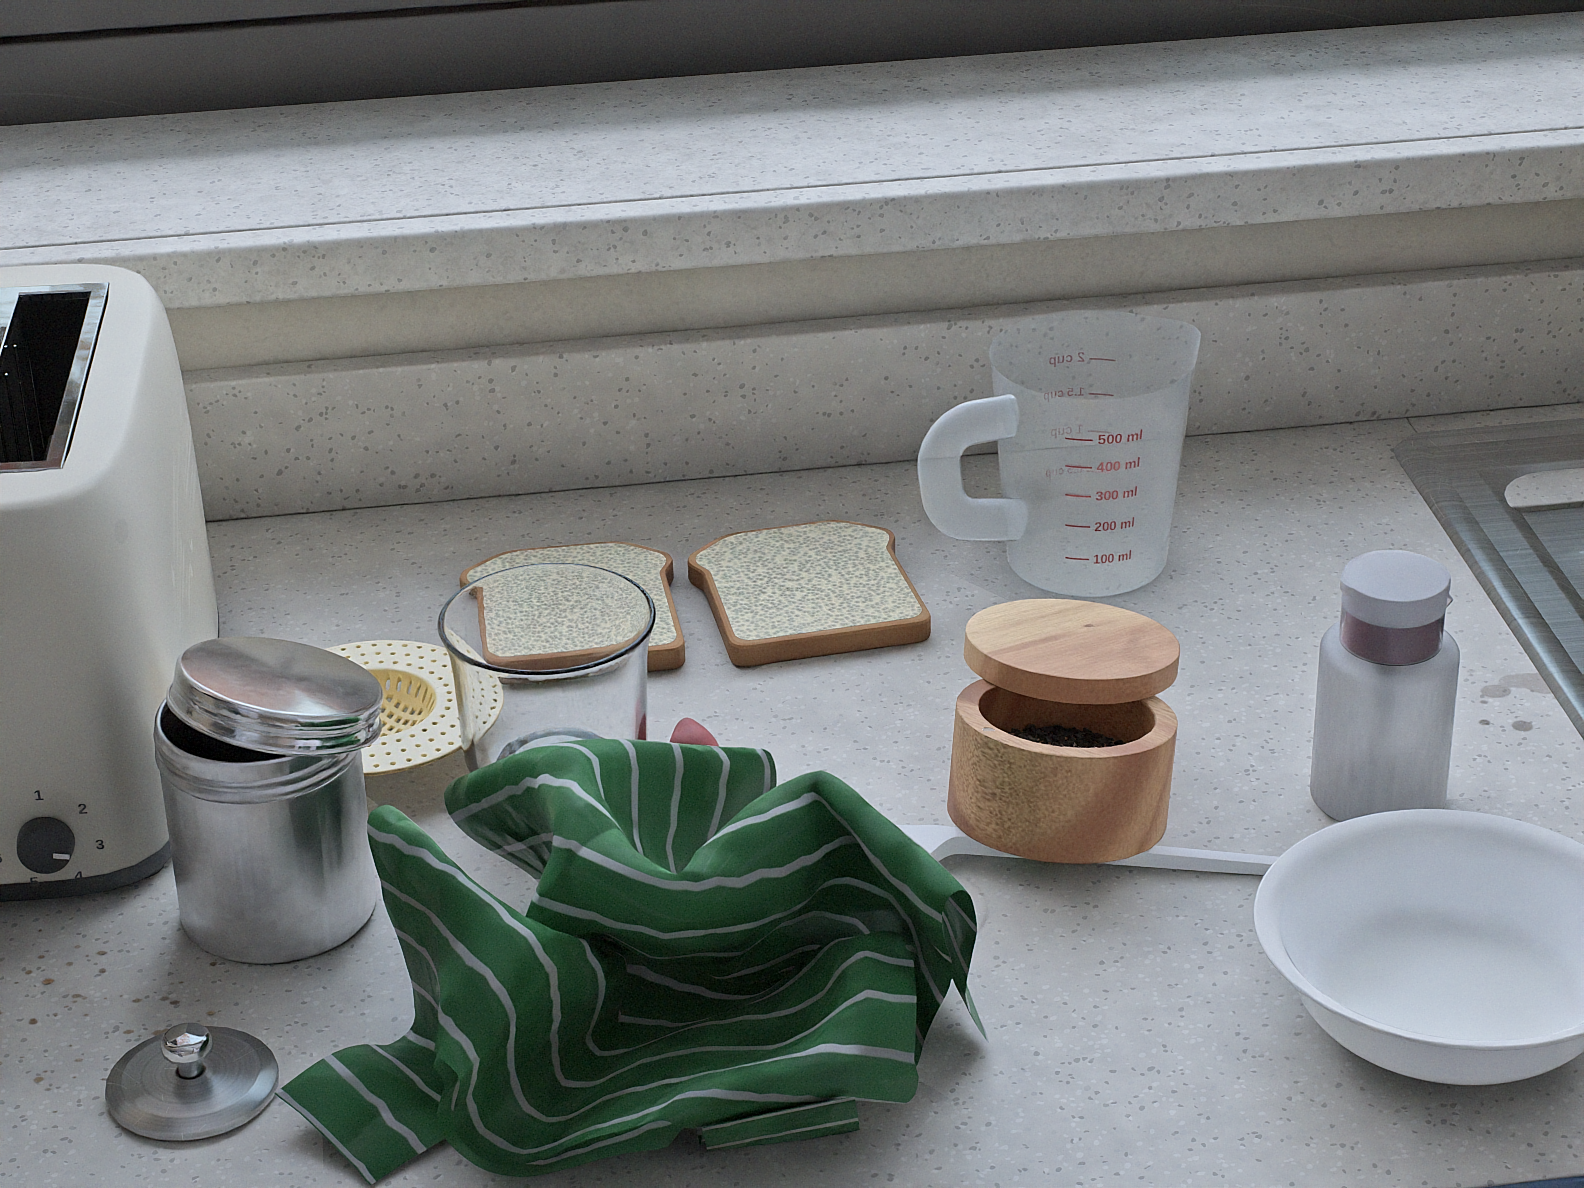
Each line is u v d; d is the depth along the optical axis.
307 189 1.668
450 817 1.444
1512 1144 1.235
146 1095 1.266
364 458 1.679
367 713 1.323
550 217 1.630
